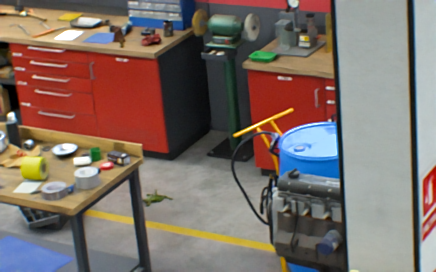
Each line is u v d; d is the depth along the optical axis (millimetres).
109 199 8349
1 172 6845
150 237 7771
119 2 9296
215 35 8559
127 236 7813
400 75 4108
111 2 9336
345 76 4220
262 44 8781
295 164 6618
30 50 9051
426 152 4305
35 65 9086
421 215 4331
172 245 7643
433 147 4366
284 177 5885
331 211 5759
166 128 8709
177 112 8817
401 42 4055
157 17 8926
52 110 9184
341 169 4382
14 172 6828
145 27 8847
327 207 5774
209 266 7349
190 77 8919
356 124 4276
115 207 8224
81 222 6447
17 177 6761
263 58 8005
